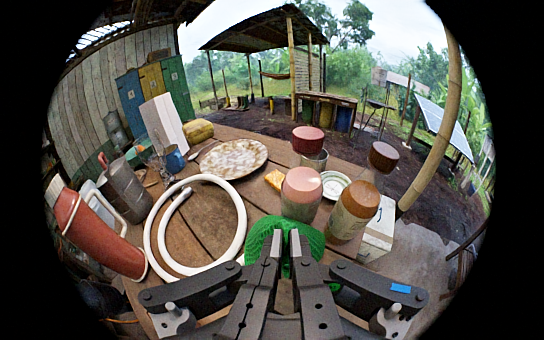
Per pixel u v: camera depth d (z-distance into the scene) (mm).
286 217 187
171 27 933
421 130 2514
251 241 169
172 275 157
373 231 544
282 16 1342
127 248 123
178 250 204
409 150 1606
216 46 2881
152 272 149
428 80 7658
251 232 190
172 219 265
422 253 422
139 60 898
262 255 72
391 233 493
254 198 309
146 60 999
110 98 787
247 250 184
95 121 675
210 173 363
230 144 493
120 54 540
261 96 5745
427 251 398
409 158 1432
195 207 295
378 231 534
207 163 410
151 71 990
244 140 500
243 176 338
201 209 290
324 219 247
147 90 1082
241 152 467
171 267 159
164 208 291
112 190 164
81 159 548
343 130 2129
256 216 270
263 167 397
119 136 1018
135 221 230
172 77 1286
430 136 2055
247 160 425
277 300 137
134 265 117
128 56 689
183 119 1726
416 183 497
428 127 906
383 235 504
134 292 89
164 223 239
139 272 121
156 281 135
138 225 237
